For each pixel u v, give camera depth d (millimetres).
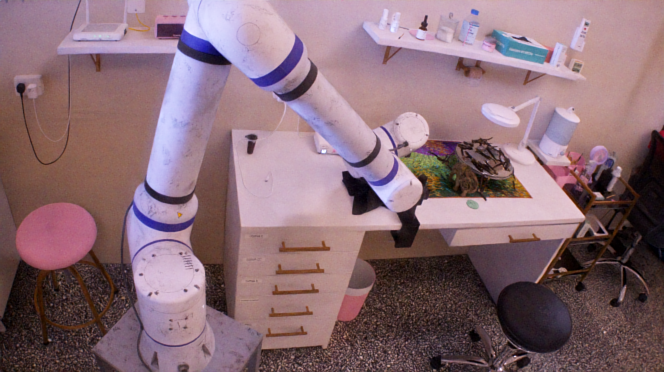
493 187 1732
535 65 1616
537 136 2104
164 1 1340
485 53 1557
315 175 1565
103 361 1001
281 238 1374
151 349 975
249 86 1616
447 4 1574
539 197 1749
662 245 2066
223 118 1672
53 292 1758
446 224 1493
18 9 1188
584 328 2203
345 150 936
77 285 1830
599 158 2137
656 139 2099
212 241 2045
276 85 754
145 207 959
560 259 2464
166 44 1271
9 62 1287
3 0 1153
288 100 805
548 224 1684
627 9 1728
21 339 1518
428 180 1678
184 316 898
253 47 683
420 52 1683
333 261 1495
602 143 2262
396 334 2005
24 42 1265
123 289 1886
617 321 2280
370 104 1783
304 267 1481
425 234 2355
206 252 2080
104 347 1006
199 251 2066
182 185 955
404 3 1541
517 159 1940
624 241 2990
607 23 1760
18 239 1312
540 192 1784
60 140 1540
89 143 1585
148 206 961
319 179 1551
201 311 950
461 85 1819
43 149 1539
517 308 1556
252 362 1217
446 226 1500
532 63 1626
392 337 1988
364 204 1480
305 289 1555
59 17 1257
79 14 1275
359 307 1983
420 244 2397
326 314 1680
